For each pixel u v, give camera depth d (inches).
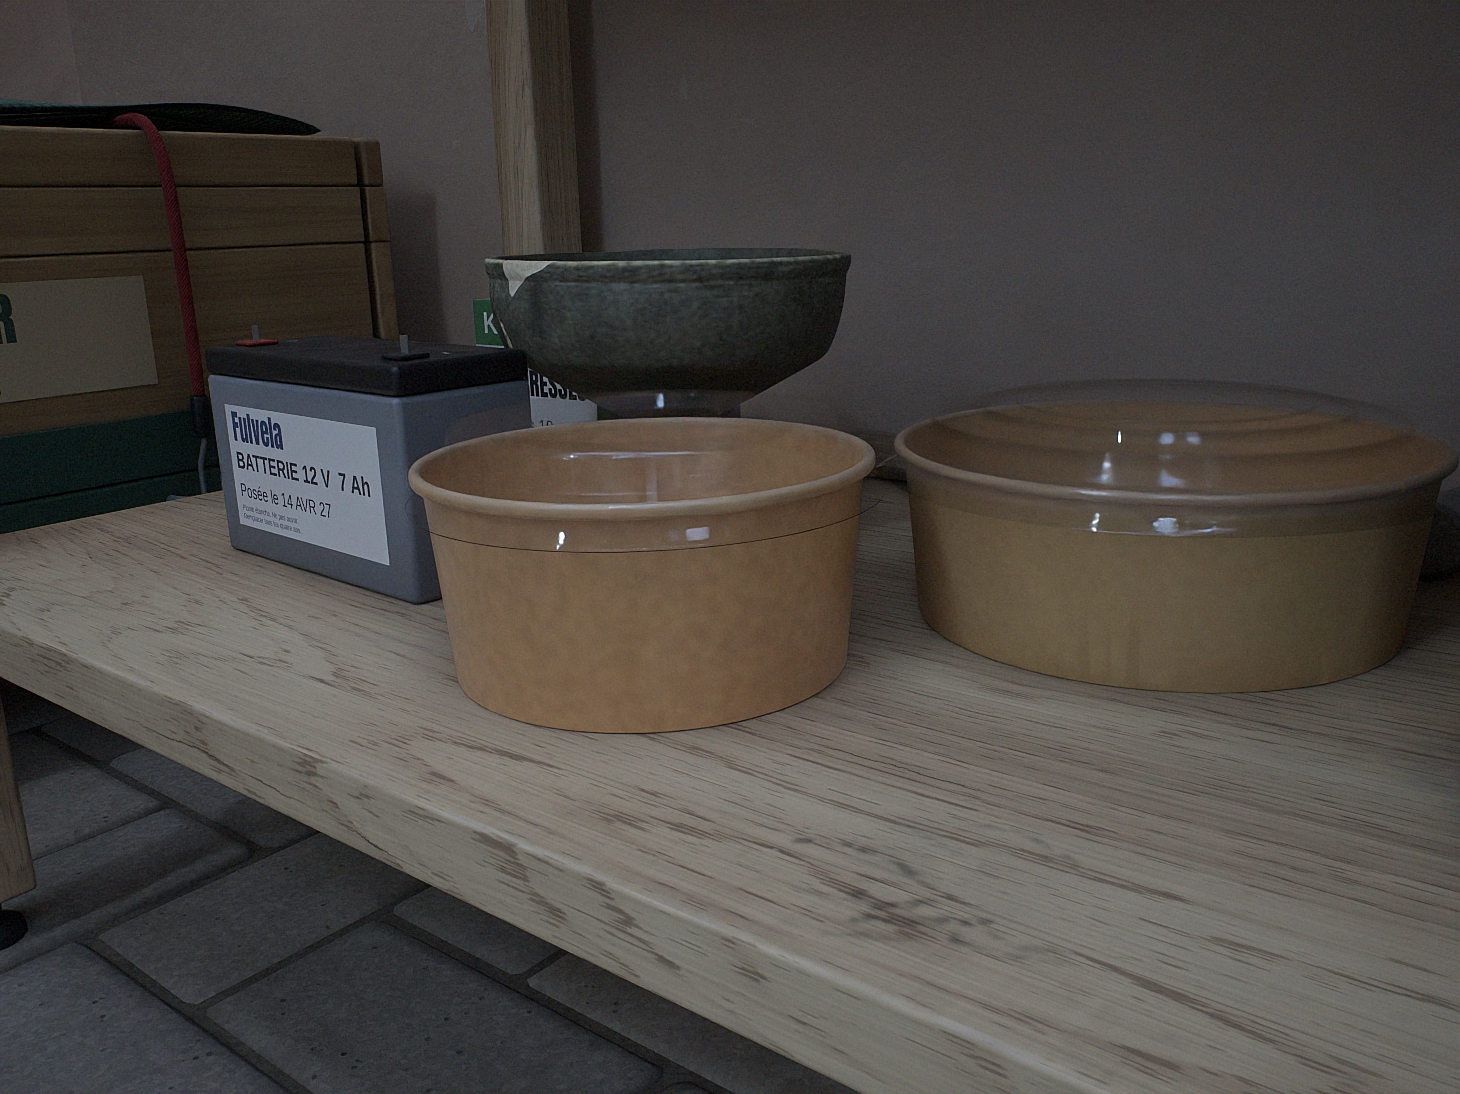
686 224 32.48
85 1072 20.74
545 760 13.46
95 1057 21.11
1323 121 22.65
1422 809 11.80
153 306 31.86
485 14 31.98
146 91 47.76
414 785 12.95
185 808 30.57
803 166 29.83
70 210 29.96
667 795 12.56
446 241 38.61
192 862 27.55
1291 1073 8.29
